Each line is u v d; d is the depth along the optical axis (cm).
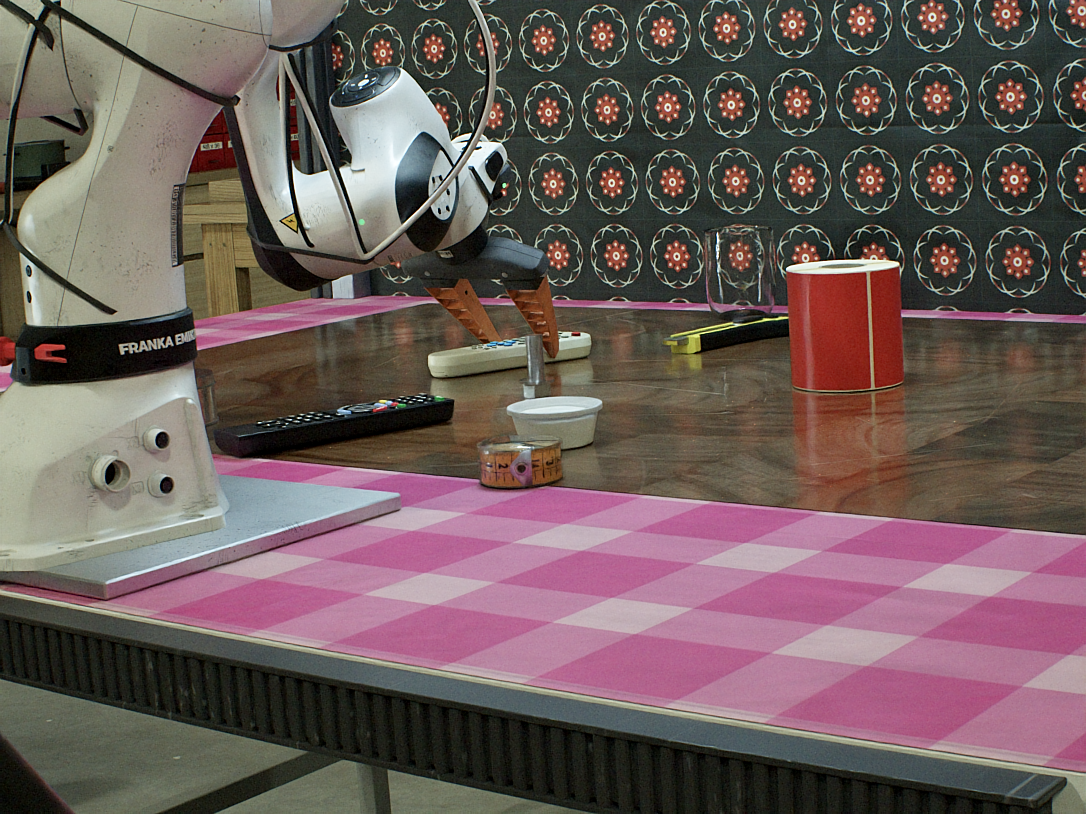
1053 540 121.8
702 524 132.8
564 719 96.3
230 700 110.8
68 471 130.1
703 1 239.4
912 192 227.1
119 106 130.8
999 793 82.2
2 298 549.1
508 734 98.9
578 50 251.9
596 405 161.0
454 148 190.2
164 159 133.3
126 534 131.2
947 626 105.7
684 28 241.7
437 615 115.1
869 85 227.9
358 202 178.4
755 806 90.1
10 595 126.9
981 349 197.2
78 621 119.7
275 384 205.1
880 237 230.7
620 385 189.9
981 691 94.6
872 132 228.8
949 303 226.8
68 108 134.3
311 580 125.0
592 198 254.8
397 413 172.7
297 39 172.1
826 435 159.2
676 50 243.0
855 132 230.1
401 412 172.9
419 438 169.8
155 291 134.9
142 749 354.2
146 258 134.0
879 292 176.8
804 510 134.7
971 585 113.2
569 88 253.8
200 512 136.2
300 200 181.0
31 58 130.6
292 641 111.7
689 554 125.1
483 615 114.5
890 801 85.7
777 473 146.4
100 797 330.5
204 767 343.0
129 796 330.3
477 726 99.7
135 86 130.3
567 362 206.4
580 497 143.5
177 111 132.1
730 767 90.6
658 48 244.5
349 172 180.2
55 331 133.3
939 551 121.3
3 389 216.2
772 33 234.4
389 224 178.0
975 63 219.2
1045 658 98.8
